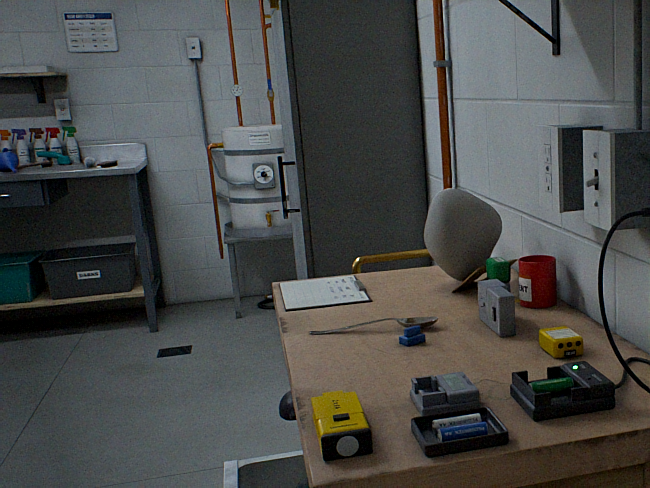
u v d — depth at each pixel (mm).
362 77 2176
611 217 993
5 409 3460
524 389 901
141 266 4423
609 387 892
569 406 882
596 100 1160
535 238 1473
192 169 4980
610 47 1099
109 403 3485
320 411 859
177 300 5117
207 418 3284
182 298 5124
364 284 1520
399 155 2250
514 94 1496
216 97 4934
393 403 941
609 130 1032
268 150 4619
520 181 1518
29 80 4617
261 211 4679
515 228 1577
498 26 1541
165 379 3755
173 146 4920
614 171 981
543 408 873
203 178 5010
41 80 4631
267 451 2961
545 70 1335
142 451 3000
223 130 4653
